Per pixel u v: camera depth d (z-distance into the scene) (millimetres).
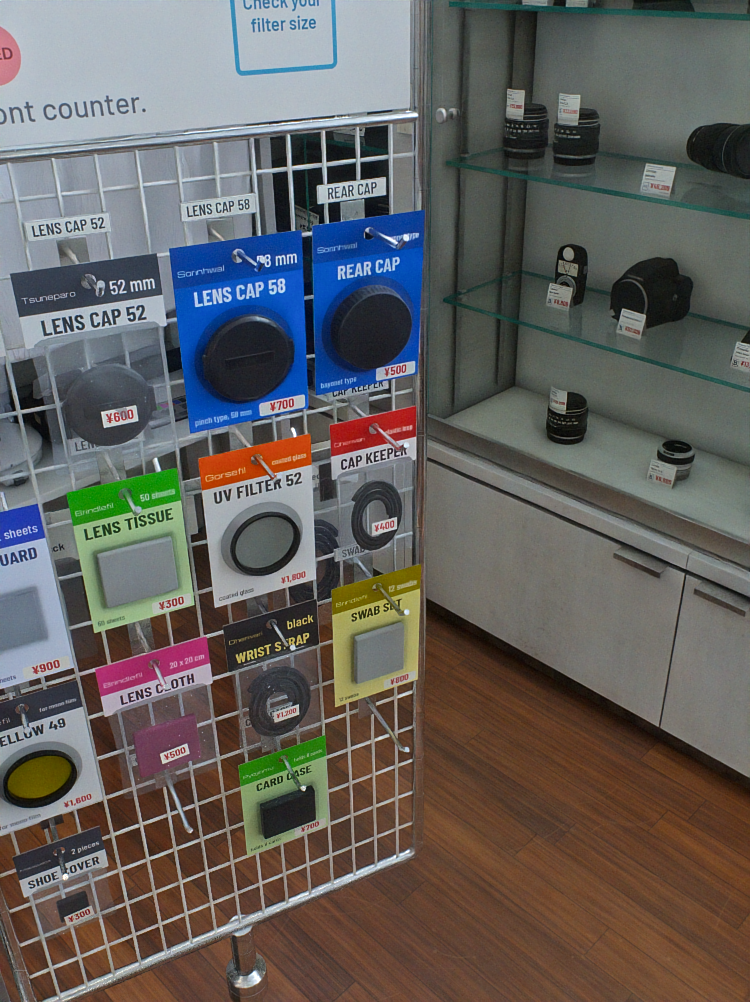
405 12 640
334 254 664
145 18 575
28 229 596
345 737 1906
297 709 818
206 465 686
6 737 703
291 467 719
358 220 659
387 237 644
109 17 567
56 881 784
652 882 1609
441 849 1673
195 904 1588
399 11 638
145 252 1667
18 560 644
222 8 591
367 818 1733
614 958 1494
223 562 734
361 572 837
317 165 662
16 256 1519
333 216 2151
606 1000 1437
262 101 625
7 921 839
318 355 700
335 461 740
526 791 1780
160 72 592
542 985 1458
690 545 1636
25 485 1768
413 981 1467
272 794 869
